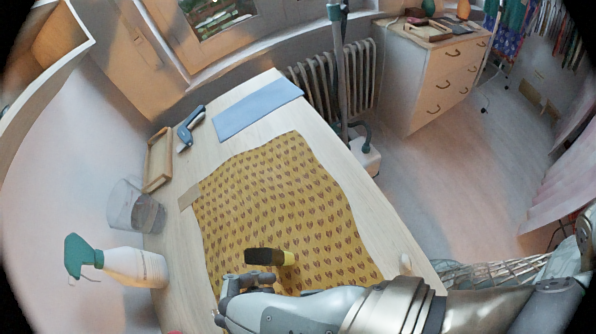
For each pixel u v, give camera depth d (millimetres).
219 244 354
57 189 177
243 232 357
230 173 437
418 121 1083
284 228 344
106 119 421
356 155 963
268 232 346
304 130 450
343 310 66
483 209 842
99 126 380
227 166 449
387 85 1058
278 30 814
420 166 1114
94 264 176
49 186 153
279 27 802
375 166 963
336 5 376
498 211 790
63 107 220
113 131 450
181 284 321
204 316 279
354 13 789
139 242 397
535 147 827
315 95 1008
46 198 137
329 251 306
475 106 1219
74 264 127
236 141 486
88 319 114
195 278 325
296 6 720
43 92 94
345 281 274
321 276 287
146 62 527
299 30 757
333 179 370
